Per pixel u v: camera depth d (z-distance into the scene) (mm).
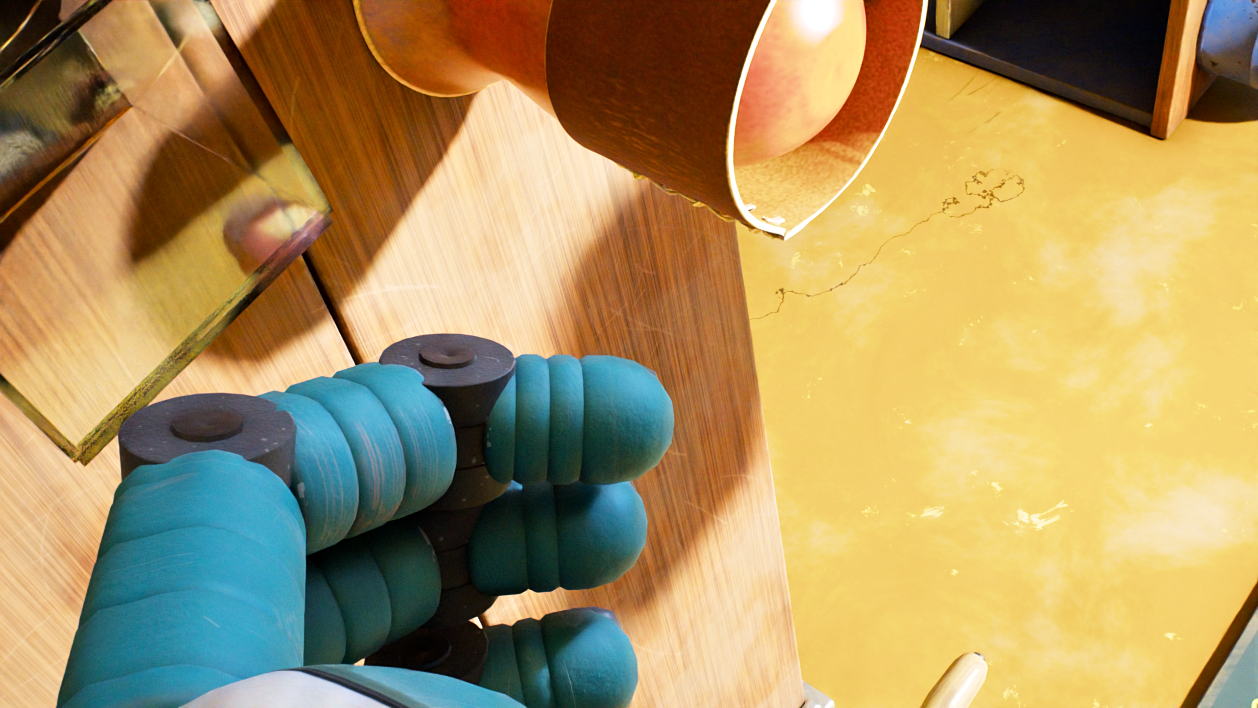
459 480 146
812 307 1597
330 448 132
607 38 352
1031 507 1393
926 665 1305
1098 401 1460
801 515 1426
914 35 396
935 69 1819
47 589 405
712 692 837
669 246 590
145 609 101
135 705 92
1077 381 1480
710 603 780
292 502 125
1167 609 1305
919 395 1498
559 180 512
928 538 1388
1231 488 1374
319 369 455
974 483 1420
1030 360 1506
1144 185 1640
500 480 149
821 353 1553
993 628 1318
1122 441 1426
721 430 700
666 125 351
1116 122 1711
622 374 149
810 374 1537
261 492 120
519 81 393
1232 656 1252
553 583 160
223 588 105
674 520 702
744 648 848
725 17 333
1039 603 1327
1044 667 1287
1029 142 1711
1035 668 1287
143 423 128
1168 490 1383
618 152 376
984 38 1805
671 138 353
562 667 160
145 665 96
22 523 388
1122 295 1543
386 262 459
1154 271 1557
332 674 83
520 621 168
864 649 1324
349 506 134
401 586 151
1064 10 1816
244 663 98
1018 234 1621
